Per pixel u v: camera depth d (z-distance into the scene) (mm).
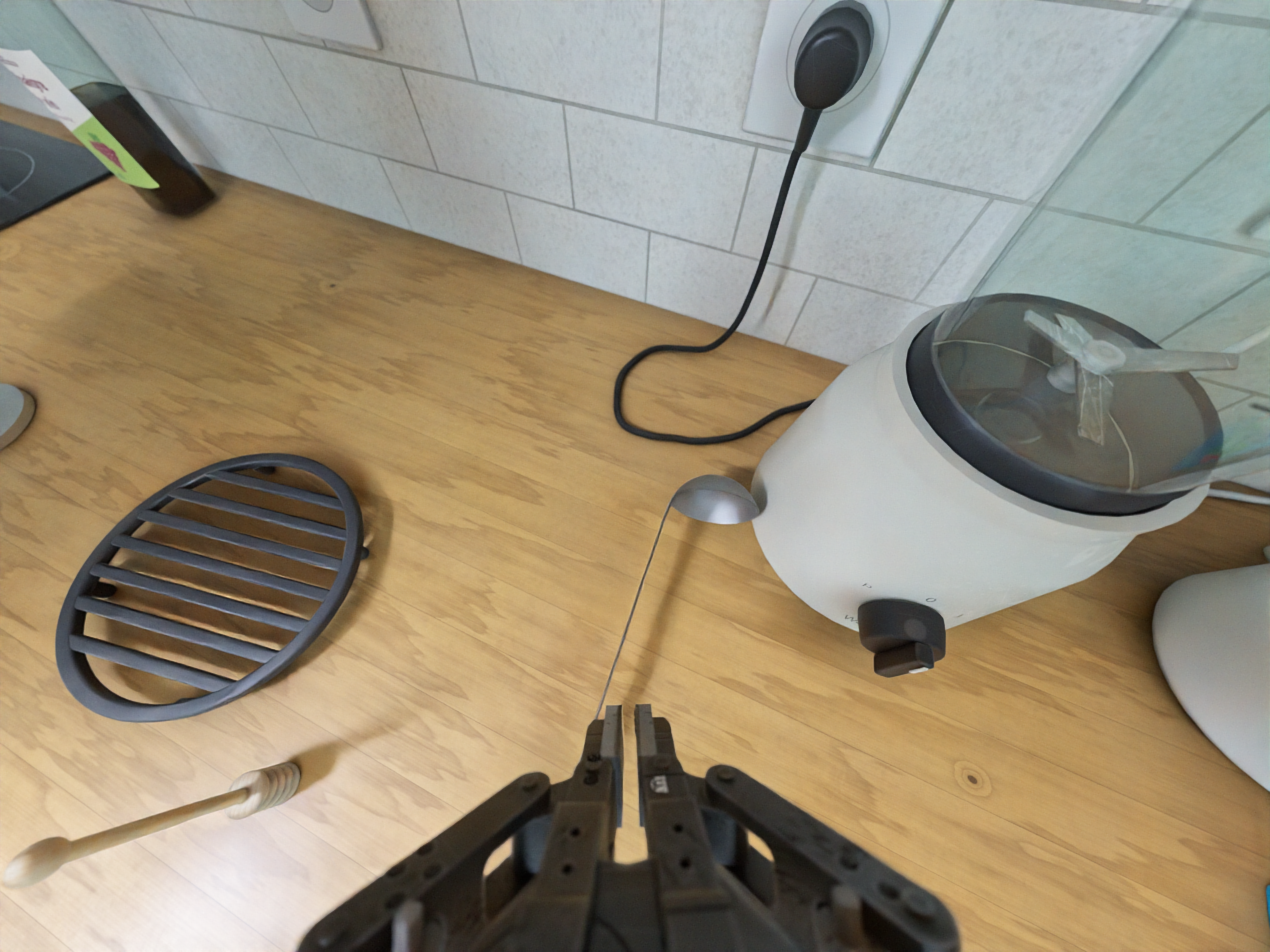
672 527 300
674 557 289
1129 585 284
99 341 379
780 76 230
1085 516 145
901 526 179
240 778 206
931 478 164
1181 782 231
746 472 322
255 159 474
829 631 267
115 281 418
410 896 82
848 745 237
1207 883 212
